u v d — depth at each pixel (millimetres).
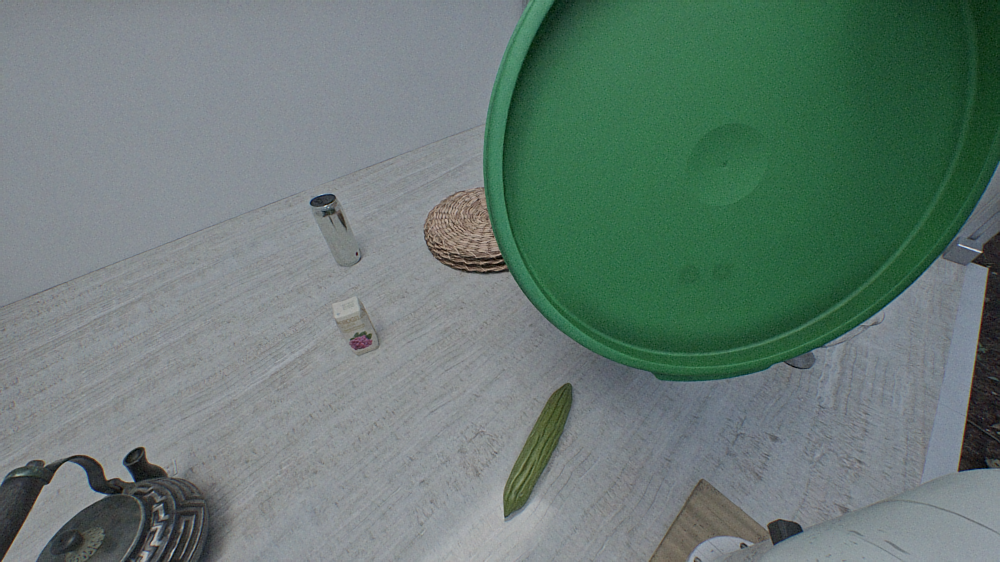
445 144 1184
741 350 283
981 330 1371
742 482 422
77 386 558
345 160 1028
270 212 917
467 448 465
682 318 278
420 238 806
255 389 542
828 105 217
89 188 702
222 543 399
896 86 213
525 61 216
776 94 217
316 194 976
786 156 229
